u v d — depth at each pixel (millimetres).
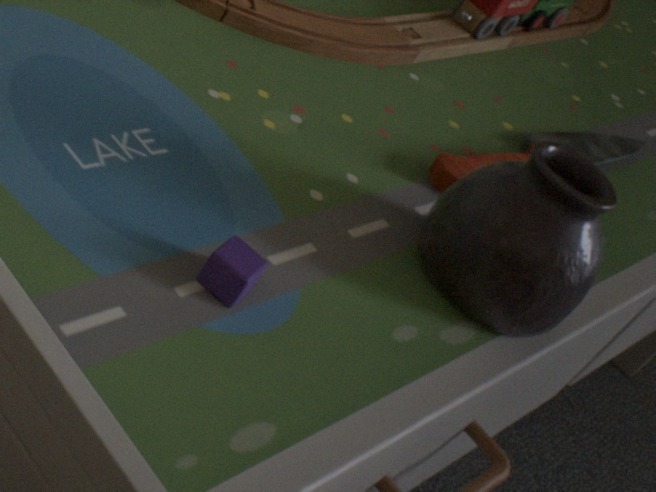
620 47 1014
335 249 580
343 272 567
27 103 569
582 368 895
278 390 480
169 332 481
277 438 458
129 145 577
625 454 1307
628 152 813
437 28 839
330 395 491
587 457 1273
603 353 888
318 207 604
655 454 1331
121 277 495
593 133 817
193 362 472
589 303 643
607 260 691
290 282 543
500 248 556
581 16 999
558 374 795
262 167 613
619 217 744
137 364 458
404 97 752
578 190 580
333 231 592
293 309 527
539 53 919
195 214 554
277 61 718
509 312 563
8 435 439
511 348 576
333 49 747
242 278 499
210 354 480
